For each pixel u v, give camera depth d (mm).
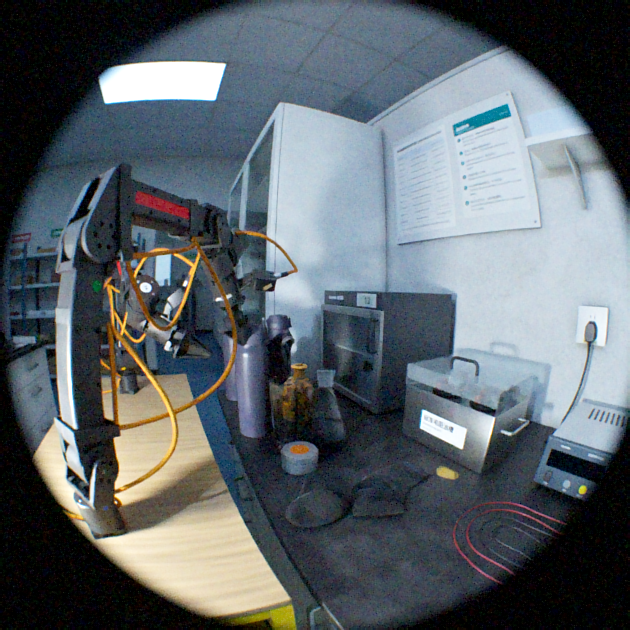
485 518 307
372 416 749
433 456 523
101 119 1819
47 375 1138
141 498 303
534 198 574
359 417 745
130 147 2646
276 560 528
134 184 279
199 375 3584
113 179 231
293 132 977
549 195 538
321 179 1048
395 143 1069
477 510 331
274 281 555
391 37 1296
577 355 498
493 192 696
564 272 531
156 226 360
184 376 937
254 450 558
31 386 911
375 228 1172
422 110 910
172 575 181
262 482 446
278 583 204
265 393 624
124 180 244
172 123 2373
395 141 1086
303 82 1968
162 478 369
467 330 844
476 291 808
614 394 382
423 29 1138
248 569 220
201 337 6469
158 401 689
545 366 587
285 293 1026
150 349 3343
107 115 1797
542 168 537
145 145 2711
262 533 637
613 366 395
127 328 698
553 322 569
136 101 1764
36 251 2381
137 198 290
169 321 535
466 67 652
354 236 1131
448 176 846
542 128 401
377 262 1188
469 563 225
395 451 559
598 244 427
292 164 991
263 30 1239
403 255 1113
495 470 430
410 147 991
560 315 549
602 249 418
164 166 3172
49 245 2491
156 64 1331
